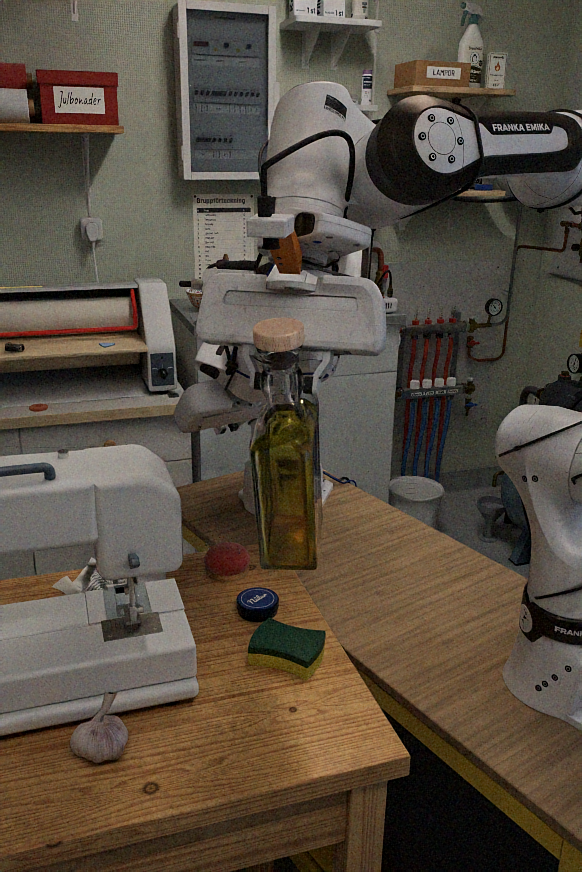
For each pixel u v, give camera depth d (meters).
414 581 1.283
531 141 0.762
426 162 0.698
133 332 2.189
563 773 0.885
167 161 2.406
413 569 1.321
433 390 2.853
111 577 0.802
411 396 2.833
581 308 2.750
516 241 2.752
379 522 1.490
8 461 0.799
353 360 2.366
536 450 0.919
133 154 2.368
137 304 2.173
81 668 0.815
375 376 2.409
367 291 0.749
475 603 1.222
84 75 2.069
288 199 0.751
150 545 0.801
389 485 2.801
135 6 2.233
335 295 0.763
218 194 2.485
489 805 1.338
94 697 0.834
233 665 0.936
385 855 1.253
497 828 1.292
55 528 0.762
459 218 2.713
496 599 1.233
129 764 0.782
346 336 0.758
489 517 2.743
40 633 0.871
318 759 0.791
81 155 2.324
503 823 1.302
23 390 2.120
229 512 1.525
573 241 2.733
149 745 0.807
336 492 1.622
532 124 0.762
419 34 2.513
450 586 1.269
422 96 0.716
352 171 0.758
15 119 2.073
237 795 0.745
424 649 1.106
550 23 2.638
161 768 0.777
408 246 2.758
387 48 2.497
